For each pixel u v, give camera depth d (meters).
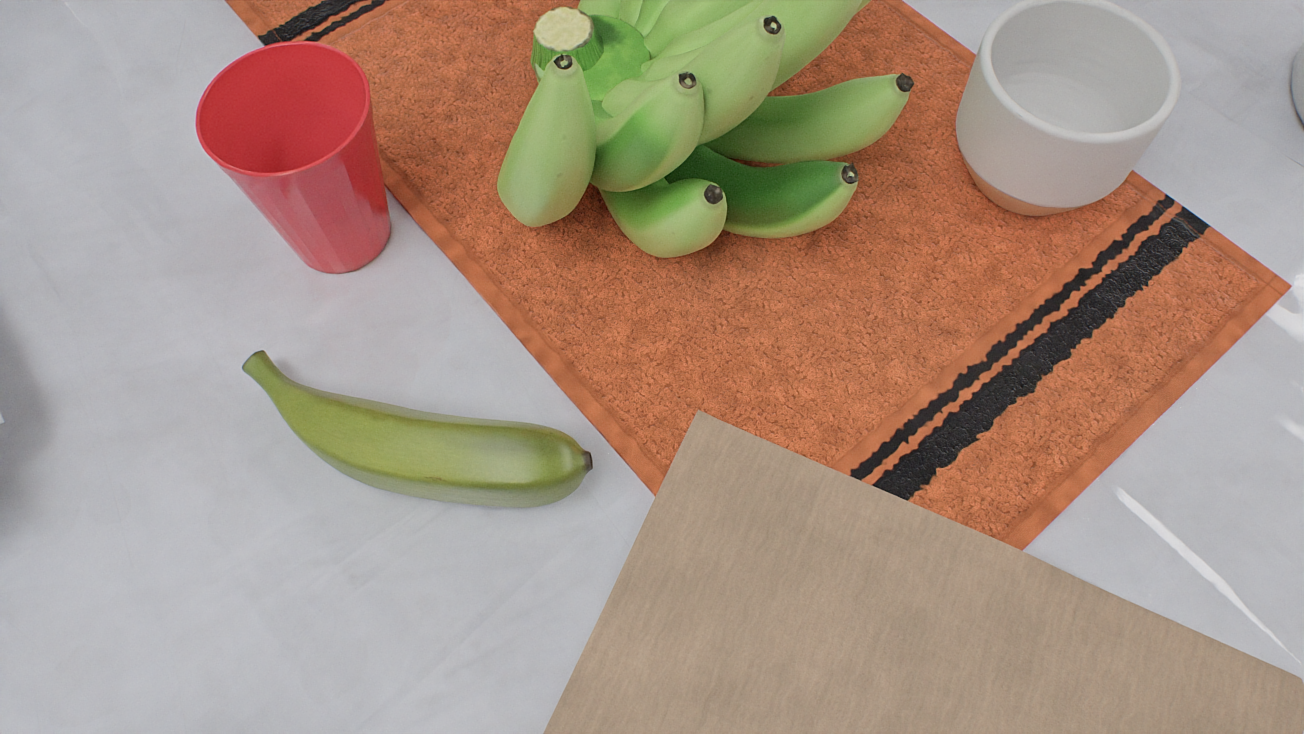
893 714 0.380
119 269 0.491
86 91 0.547
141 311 0.479
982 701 0.384
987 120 0.442
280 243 0.496
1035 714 0.382
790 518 0.417
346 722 0.388
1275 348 0.457
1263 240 0.486
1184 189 0.501
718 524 0.416
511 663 0.397
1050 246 0.480
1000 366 0.450
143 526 0.427
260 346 0.468
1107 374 0.447
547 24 0.475
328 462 0.422
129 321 0.476
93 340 0.472
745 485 0.424
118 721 0.389
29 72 0.555
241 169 0.445
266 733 0.386
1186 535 0.416
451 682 0.394
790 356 0.455
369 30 0.558
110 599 0.412
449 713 0.388
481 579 0.413
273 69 0.441
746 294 0.471
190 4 0.578
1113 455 0.429
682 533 0.415
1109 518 0.421
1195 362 0.449
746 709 0.384
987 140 0.448
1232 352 0.457
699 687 0.389
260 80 0.442
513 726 0.386
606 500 0.429
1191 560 0.411
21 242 0.500
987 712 0.382
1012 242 0.482
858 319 0.463
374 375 0.460
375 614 0.407
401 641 0.402
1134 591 0.406
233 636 0.404
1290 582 0.406
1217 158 0.509
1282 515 0.420
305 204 0.424
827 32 0.376
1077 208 0.491
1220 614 0.401
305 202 0.422
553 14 0.477
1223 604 0.403
